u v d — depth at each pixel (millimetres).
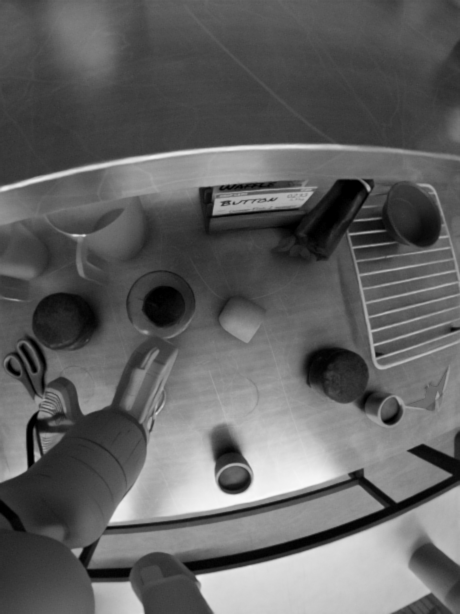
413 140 81
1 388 414
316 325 488
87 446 188
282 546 509
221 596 448
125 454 210
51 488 142
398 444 489
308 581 472
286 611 458
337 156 82
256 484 452
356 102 80
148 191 88
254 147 74
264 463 457
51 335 377
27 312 432
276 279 486
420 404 501
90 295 448
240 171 85
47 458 164
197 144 71
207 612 128
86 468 167
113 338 447
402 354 505
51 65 69
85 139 68
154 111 71
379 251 516
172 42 74
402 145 80
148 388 261
